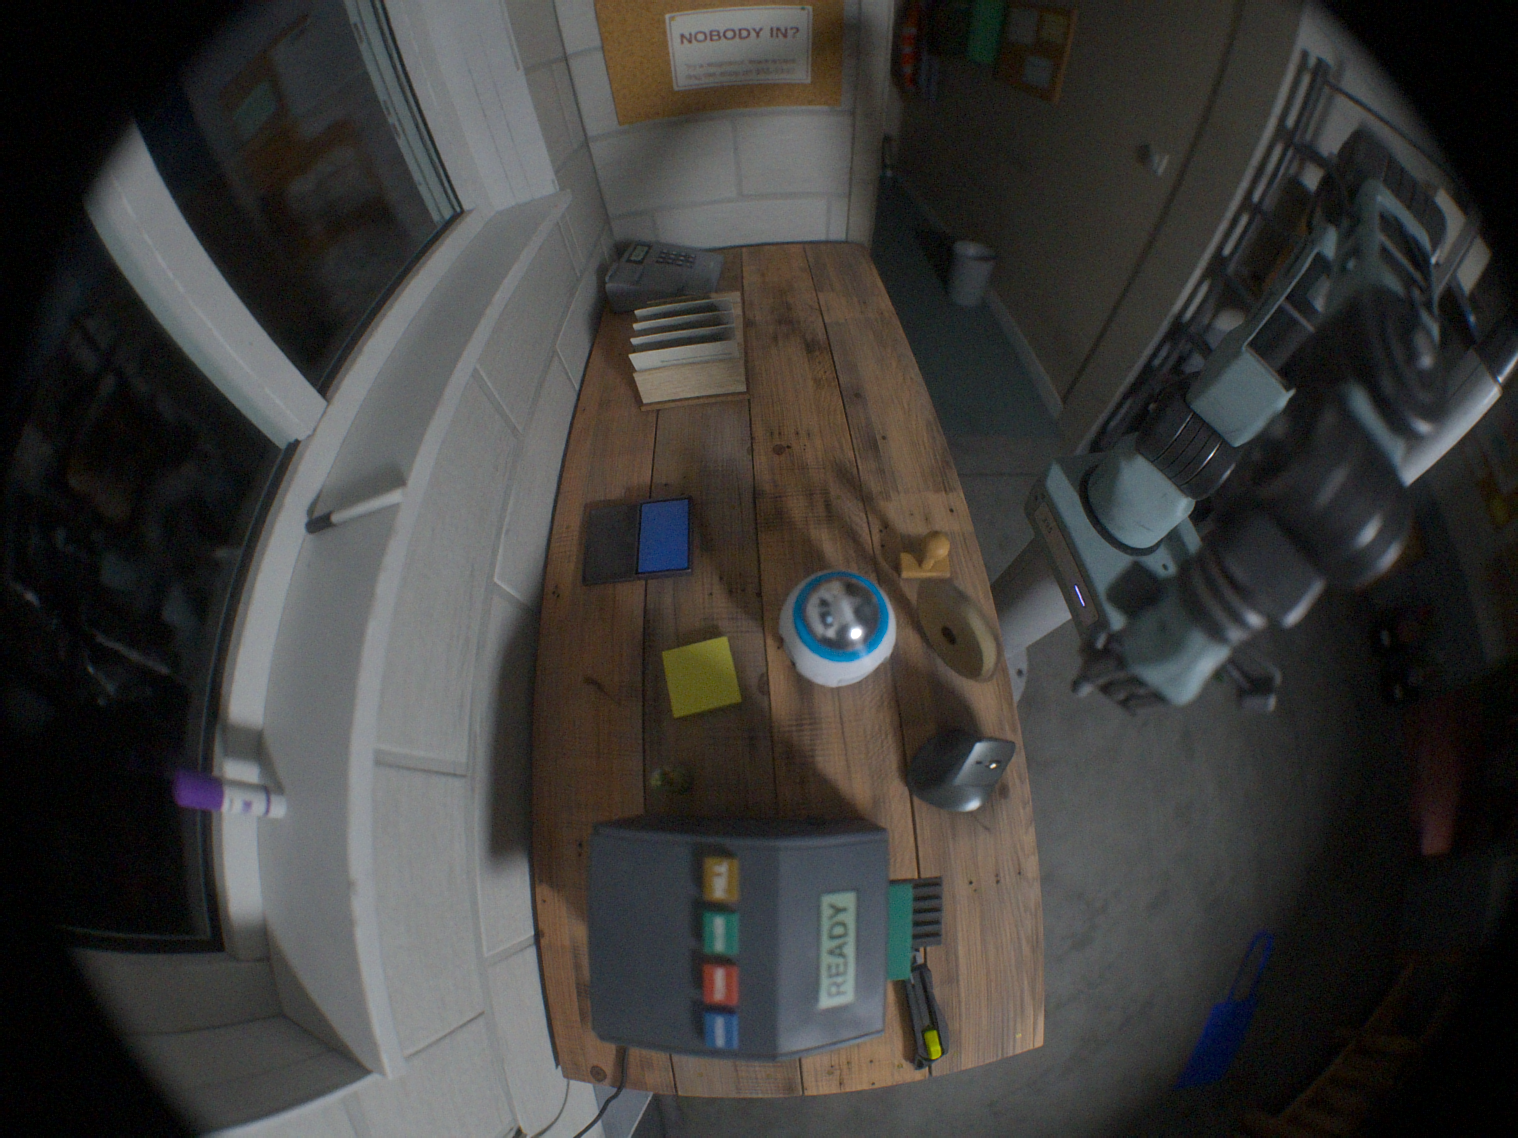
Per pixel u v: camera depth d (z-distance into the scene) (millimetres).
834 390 669
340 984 146
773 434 636
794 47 468
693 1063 332
